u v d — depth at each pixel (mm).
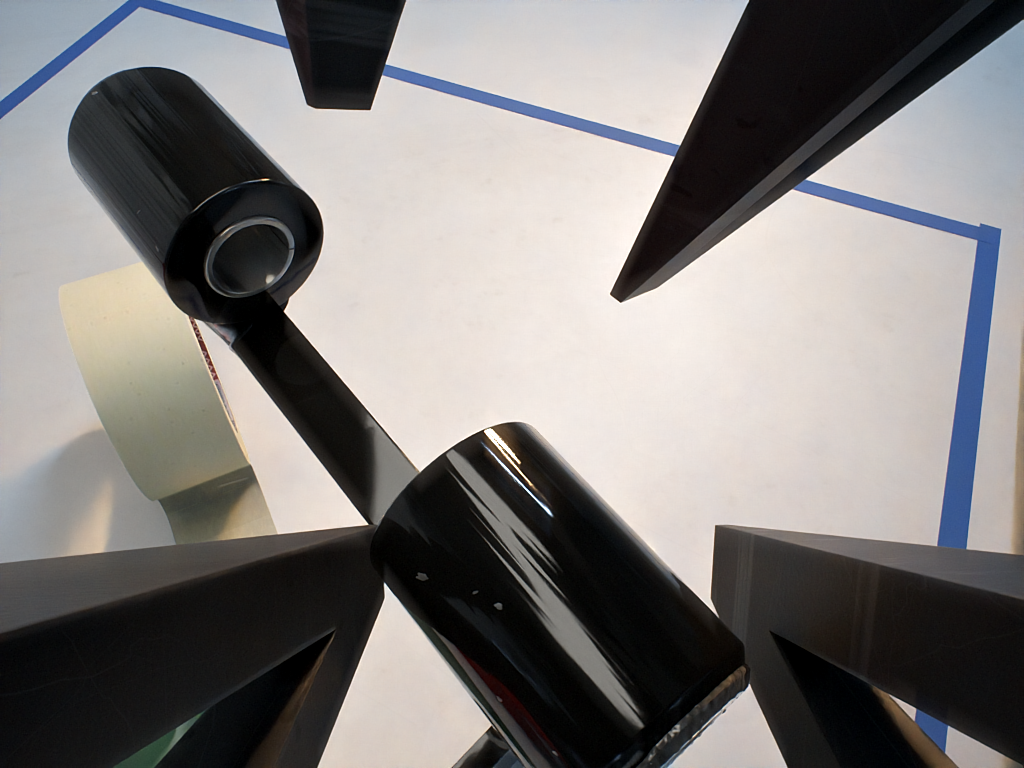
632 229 477
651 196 494
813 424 401
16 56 553
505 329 429
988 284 460
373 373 410
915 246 476
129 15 586
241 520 361
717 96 66
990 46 600
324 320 429
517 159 510
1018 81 576
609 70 568
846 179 509
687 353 424
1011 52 597
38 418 388
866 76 58
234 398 398
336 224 471
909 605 58
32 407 391
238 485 367
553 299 443
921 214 492
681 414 402
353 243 462
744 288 452
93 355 297
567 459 385
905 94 75
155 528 357
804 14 58
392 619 337
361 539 92
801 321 440
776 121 64
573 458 385
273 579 68
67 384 400
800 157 68
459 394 404
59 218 466
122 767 293
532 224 476
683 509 371
